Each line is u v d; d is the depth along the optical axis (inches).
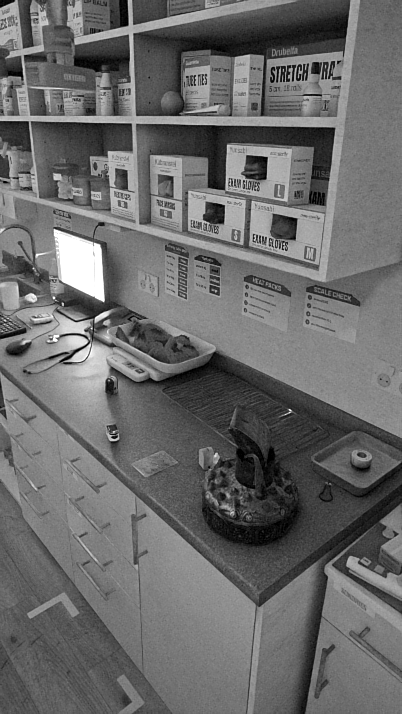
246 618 43.35
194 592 49.30
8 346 79.27
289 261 46.36
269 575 41.32
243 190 49.33
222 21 46.53
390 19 37.56
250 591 40.53
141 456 55.77
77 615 78.73
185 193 56.31
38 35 71.33
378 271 53.01
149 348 73.95
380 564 44.20
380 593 41.43
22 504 89.96
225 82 51.59
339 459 55.97
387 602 40.67
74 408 64.85
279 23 46.81
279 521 43.90
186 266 77.07
